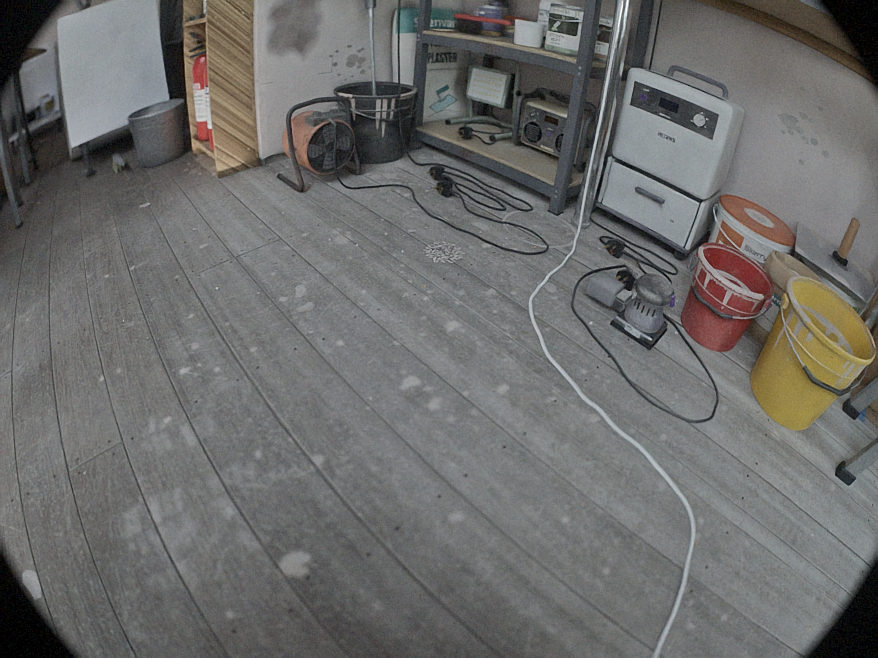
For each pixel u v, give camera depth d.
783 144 1.007
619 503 0.629
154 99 1.631
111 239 1.109
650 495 0.639
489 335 0.910
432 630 0.471
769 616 0.435
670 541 0.571
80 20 1.142
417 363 0.835
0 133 0.948
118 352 0.772
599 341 0.911
